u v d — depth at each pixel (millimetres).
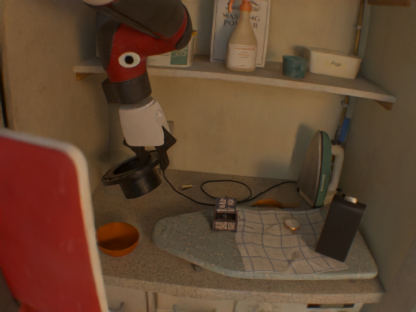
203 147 1264
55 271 200
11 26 542
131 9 397
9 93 584
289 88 1142
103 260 830
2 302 225
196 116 1213
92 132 1071
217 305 872
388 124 872
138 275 796
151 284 781
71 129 901
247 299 782
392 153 839
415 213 691
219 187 1209
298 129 1205
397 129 817
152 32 510
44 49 687
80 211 174
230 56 860
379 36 931
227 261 793
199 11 1048
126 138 777
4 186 182
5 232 202
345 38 1045
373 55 981
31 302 237
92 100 1037
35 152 165
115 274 790
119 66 647
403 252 718
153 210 1053
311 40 1061
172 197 1129
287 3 1013
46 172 166
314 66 959
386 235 821
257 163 1277
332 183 1154
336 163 1117
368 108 1018
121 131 1259
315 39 1058
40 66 683
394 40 832
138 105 721
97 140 1127
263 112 1188
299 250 840
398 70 815
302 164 1143
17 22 559
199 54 1110
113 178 788
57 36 737
